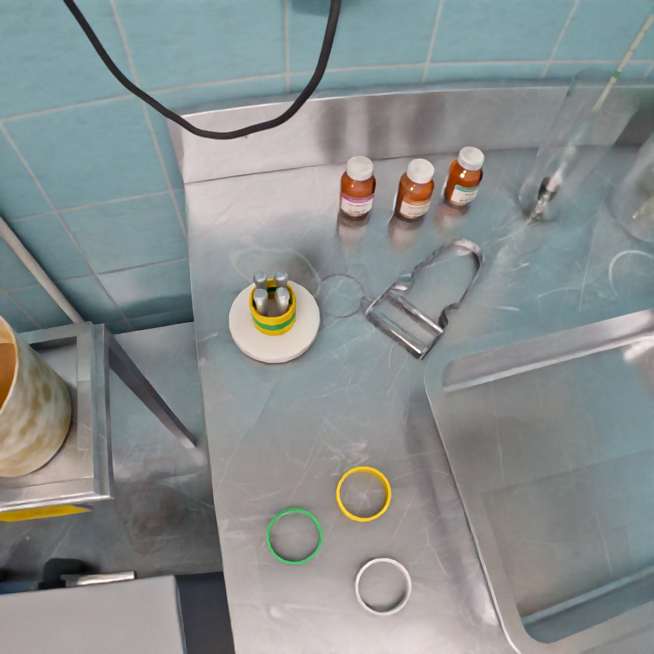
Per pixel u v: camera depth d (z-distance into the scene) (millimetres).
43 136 486
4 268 667
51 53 406
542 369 490
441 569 415
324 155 574
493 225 561
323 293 519
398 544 423
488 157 604
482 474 447
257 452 453
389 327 495
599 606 375
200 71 460
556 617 386
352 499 438
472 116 550
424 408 473
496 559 358
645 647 387
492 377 484
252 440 457
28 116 459
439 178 586
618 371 491
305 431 461
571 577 411
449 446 393
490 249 547
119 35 406
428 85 511
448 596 406
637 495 440
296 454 453
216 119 496
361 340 499
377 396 476
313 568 414
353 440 459
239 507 433
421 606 403
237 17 415
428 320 498
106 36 404
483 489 442
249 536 423
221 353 490
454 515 434
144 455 767
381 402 474
